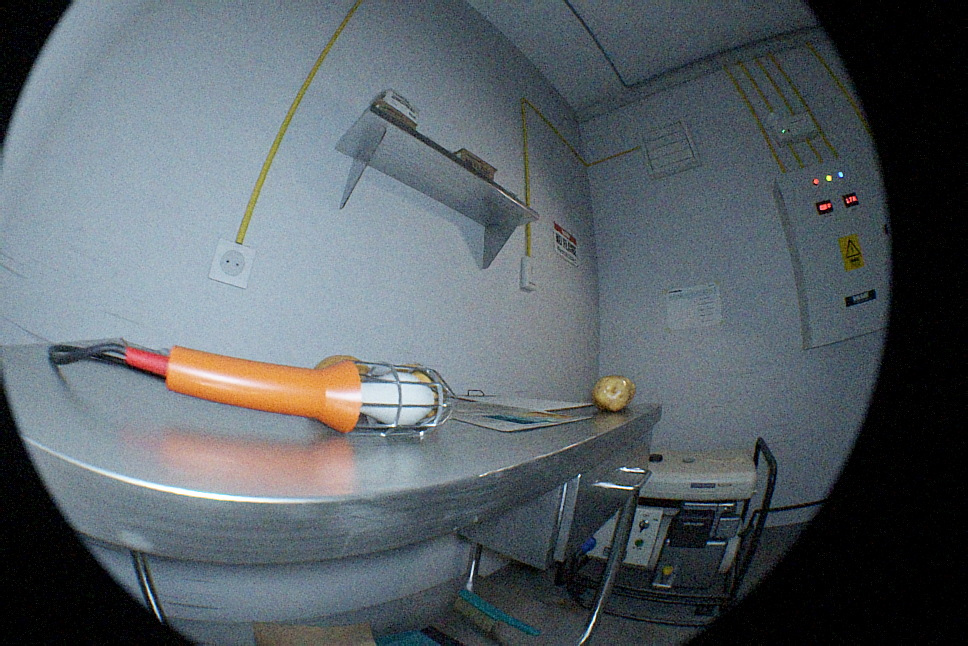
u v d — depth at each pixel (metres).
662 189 1.507
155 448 0.091
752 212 1.052
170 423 0.130
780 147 0.912
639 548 0.602
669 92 1.538
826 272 0.592
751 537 0.515
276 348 0.563
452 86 1.113
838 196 0.547
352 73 0.804
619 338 1.506
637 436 0.405
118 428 0.086
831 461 0.357
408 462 0.185
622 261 1.618
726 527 0.439
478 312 0.967
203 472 0.092
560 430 0.333
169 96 0.452
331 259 0.682
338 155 0.736
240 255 0.538
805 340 0.678
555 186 1.529
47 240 0.254
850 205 0.485
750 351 0.932
